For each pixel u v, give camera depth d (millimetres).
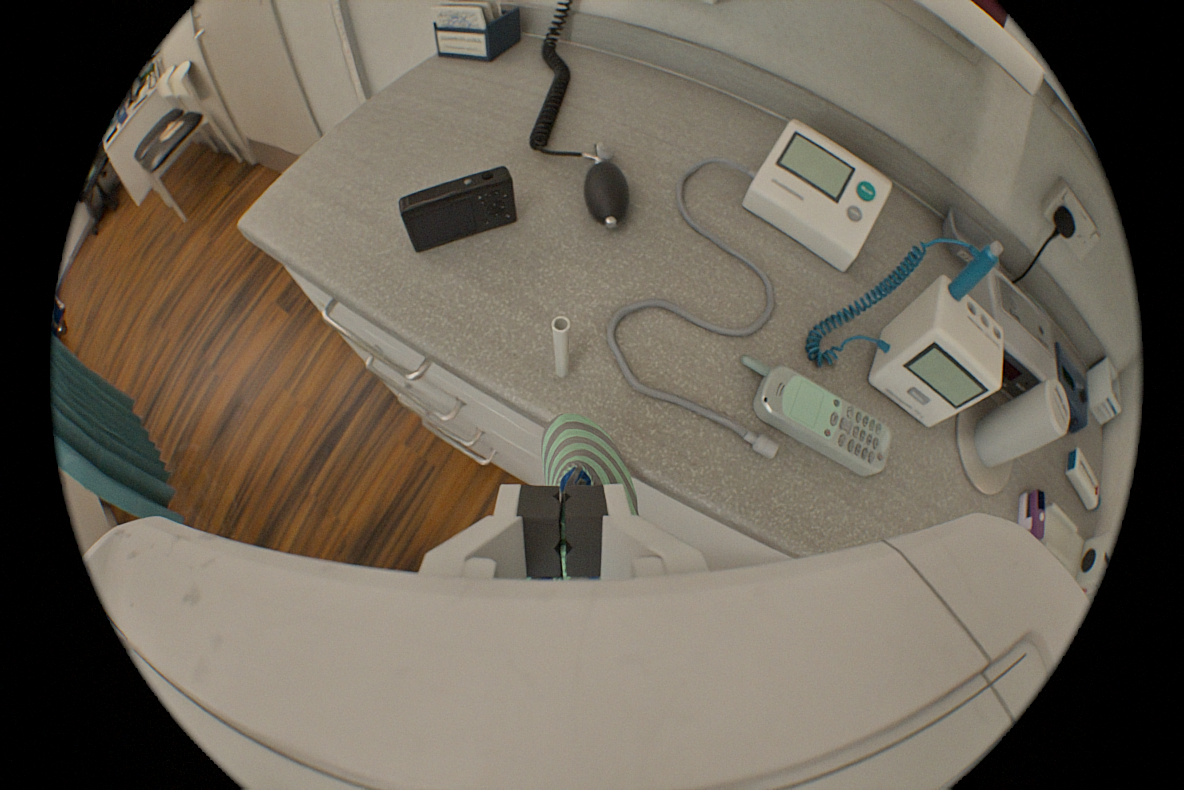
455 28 507
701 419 358
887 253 449
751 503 333
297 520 1105
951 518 329
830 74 447
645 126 499
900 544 65
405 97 516
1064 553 282
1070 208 289
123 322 1309
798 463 347
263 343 1319
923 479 344
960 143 396
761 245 433
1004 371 355
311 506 1127
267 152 1536
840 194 396
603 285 401
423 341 372
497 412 533
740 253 418
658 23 509
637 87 537
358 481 1172
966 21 155
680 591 60
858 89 440
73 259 1485
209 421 1188
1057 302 421
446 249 410
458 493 1185
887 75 394
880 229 464
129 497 625
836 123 493
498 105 506
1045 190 330
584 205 438
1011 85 259
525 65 552
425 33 683
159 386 1212
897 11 302
